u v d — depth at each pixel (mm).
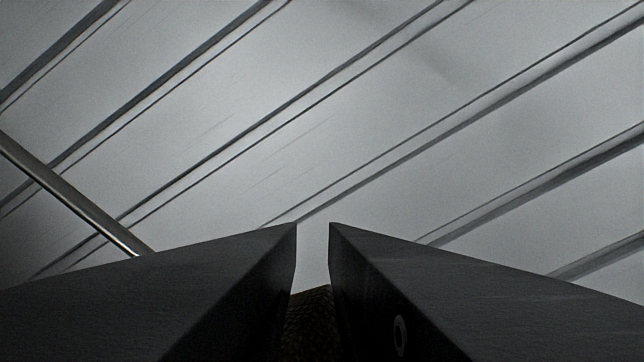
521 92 266
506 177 278
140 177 323
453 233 299
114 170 325
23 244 356
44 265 357
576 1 249
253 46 286
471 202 286
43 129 327
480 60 265
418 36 268
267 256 68
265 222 314
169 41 294
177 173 317
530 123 268
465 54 265
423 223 295
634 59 251
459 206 288
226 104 298
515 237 287
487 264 59
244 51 287
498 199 295
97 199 334
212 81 296
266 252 67
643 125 269
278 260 79
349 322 79
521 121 269
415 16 265
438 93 273
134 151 318
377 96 280
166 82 314
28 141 332
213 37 289
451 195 287
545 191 277
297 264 318
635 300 283
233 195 314
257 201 311
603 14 248
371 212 299
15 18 309
